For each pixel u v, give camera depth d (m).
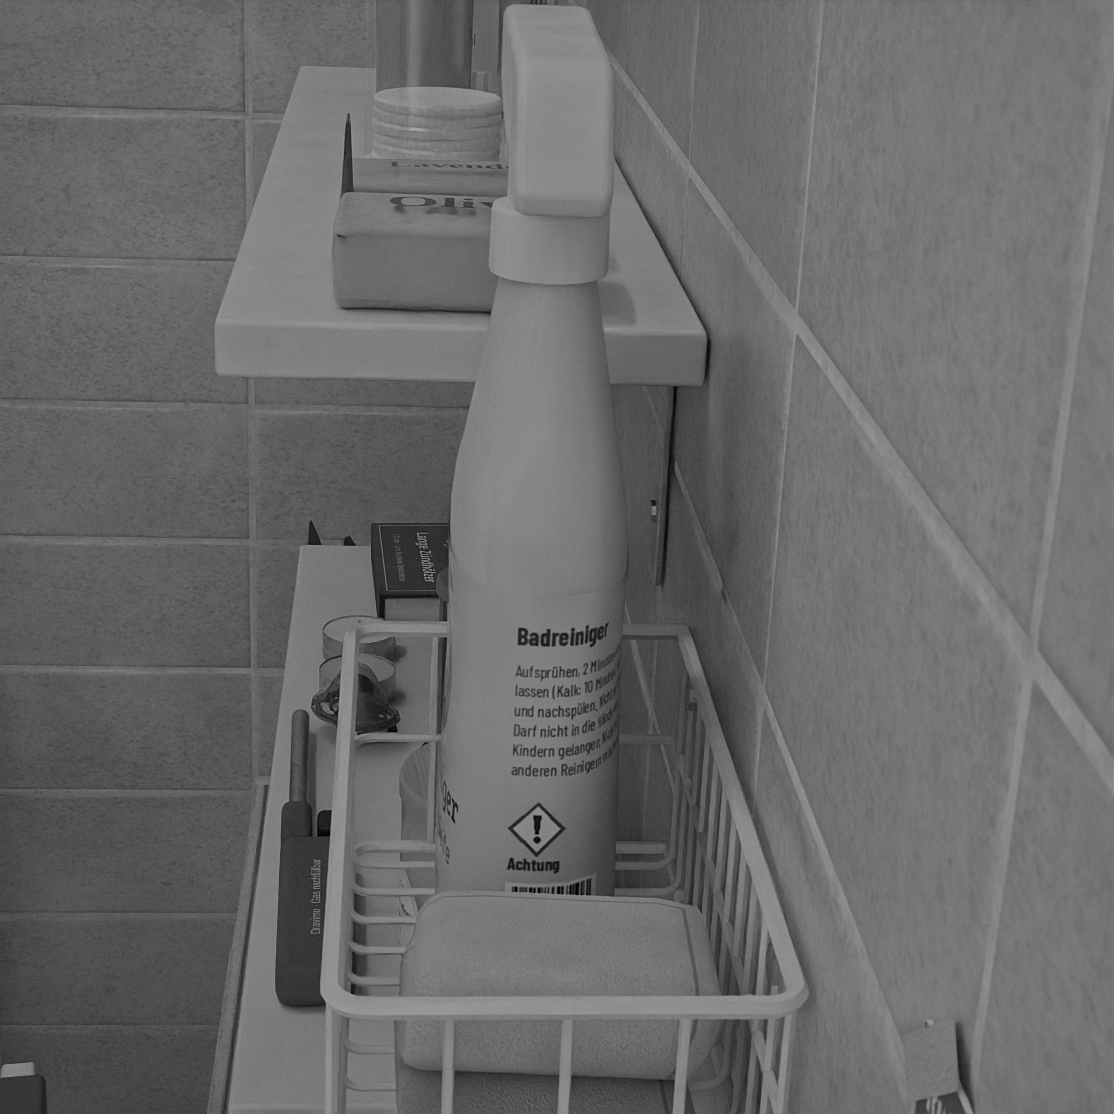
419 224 0.624
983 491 0.337
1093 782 0.283
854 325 0.433
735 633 0.580
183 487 1.444
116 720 1.504
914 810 0.378
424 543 1.173
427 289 0.628
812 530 0.473
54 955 1.571
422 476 1.453
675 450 0.704
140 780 1.523
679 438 0.694
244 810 1.538
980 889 0.335
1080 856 0.287
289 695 1.028
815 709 0.467
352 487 1.452
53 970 1.575
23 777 1.515
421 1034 0.490
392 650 1.069
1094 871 0.281
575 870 0.558
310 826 0.868
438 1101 0.498
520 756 0.545
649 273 0.695
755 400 0.550
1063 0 0.300
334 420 1.434
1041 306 0.308
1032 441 0.311
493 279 0.627
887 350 0.404
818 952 0.459
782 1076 0.474
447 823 0.573
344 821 0.521
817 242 0.472
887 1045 0.396
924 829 0.371
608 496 0.534
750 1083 0.515
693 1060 0.492
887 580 0.401
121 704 1.500
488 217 0.638
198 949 1.578
